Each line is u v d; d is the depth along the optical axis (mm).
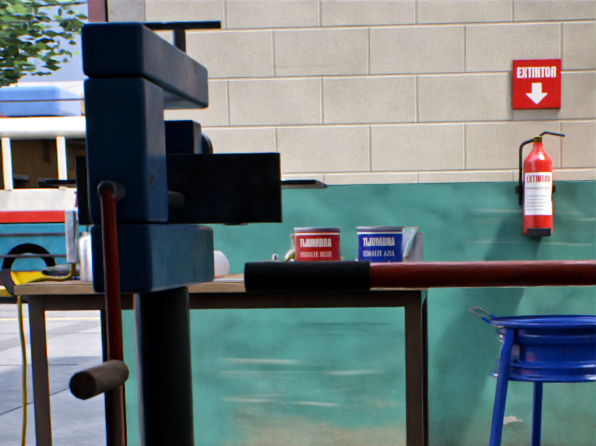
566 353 2980
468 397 5042
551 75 4831
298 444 5116
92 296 2769
